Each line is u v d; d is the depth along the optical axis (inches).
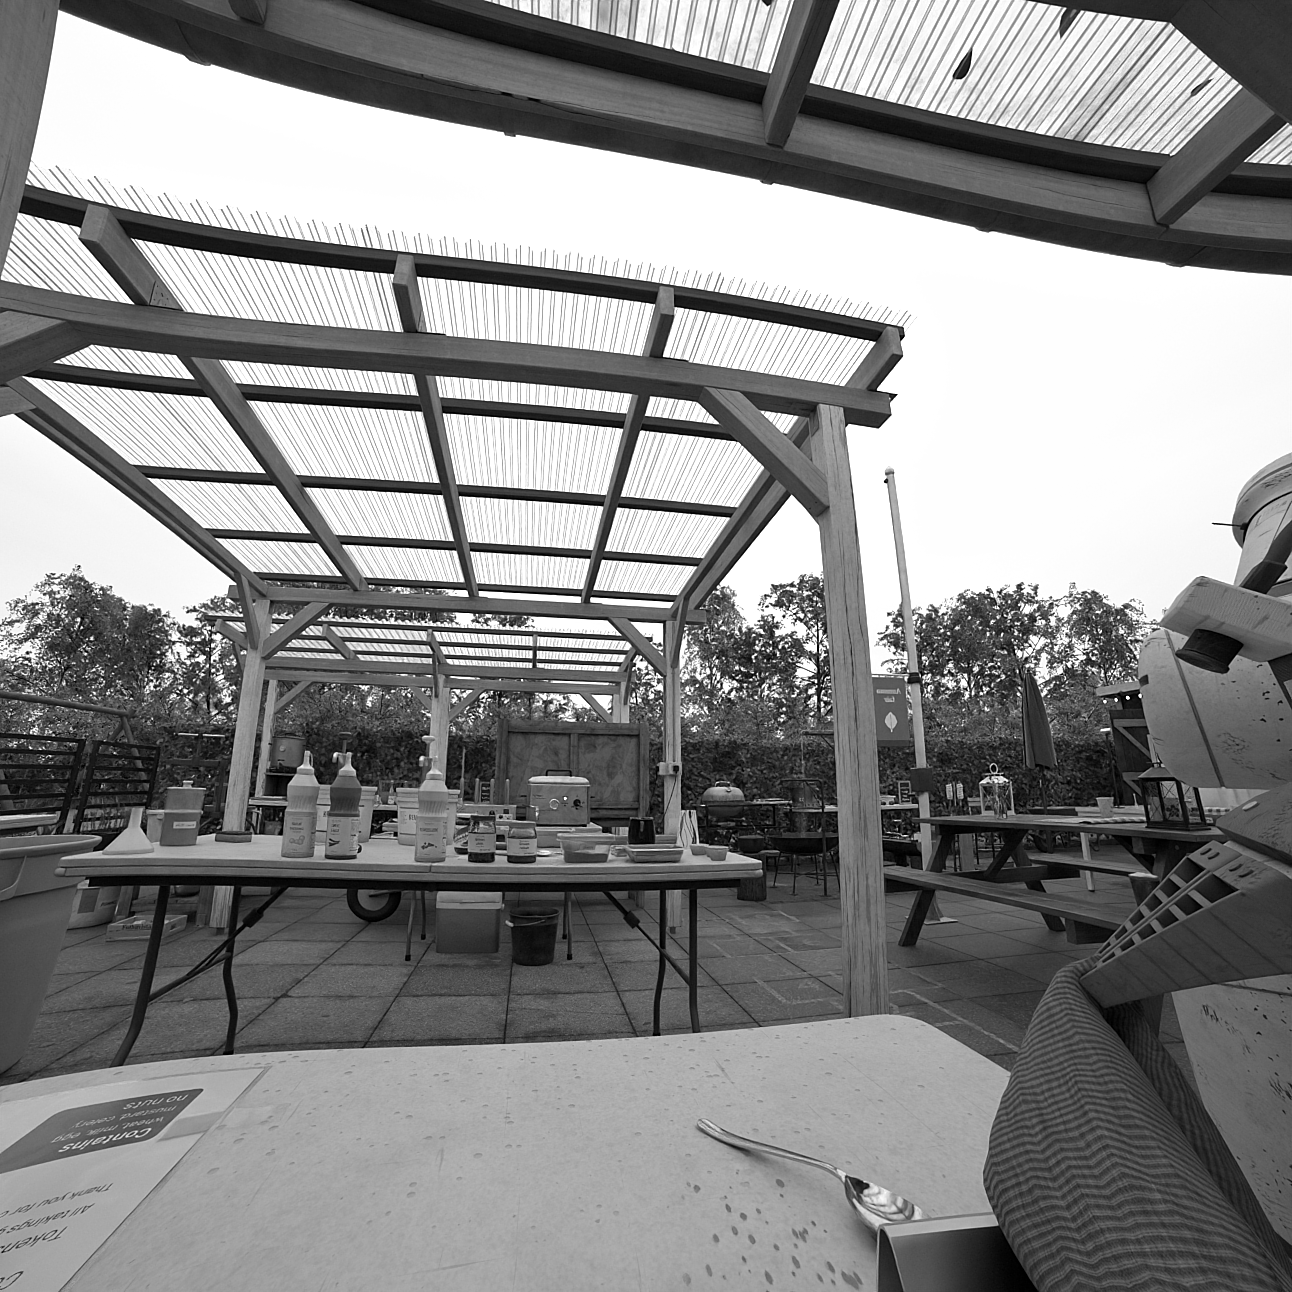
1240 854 8.23
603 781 195.57
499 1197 10.39
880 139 47.69
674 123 43.75
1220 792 170.29
